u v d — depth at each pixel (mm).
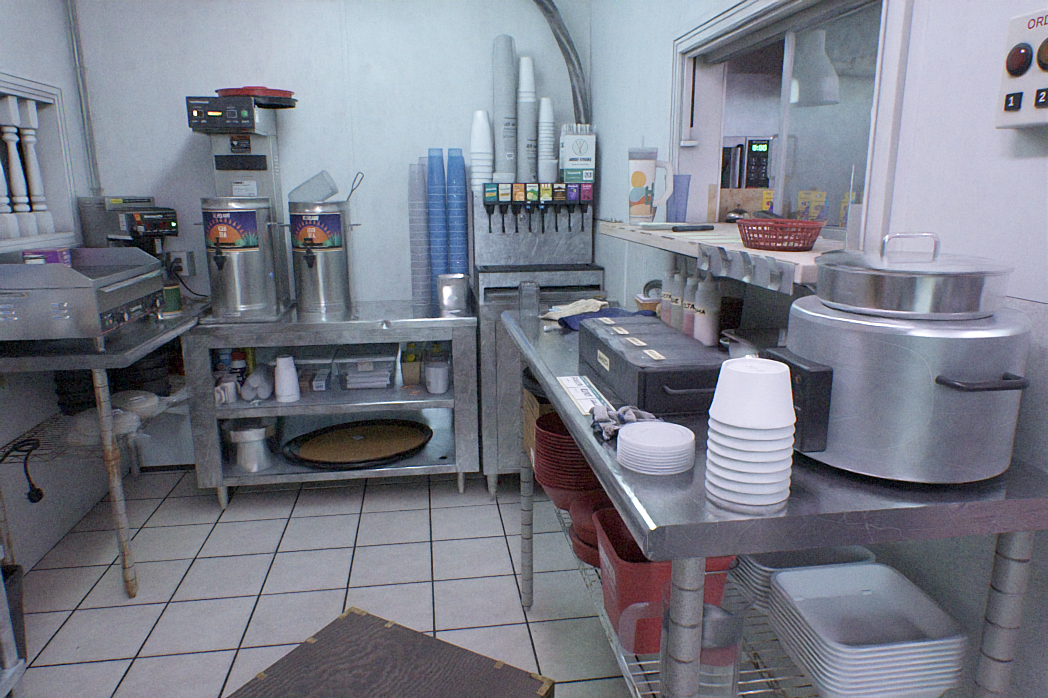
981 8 1096
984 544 1129
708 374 1213
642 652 1224
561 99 3564
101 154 3321
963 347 863
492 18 3433
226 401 3169
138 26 3225
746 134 3739
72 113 3218
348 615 1854
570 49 3430
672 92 2393
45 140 3080
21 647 2171
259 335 3050
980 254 1117
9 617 1937
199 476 3147
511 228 3508
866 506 874
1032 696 1048
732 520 840
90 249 2778
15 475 2665
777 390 858
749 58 3655
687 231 1993
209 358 3043
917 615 1173
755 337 1622
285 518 3166
